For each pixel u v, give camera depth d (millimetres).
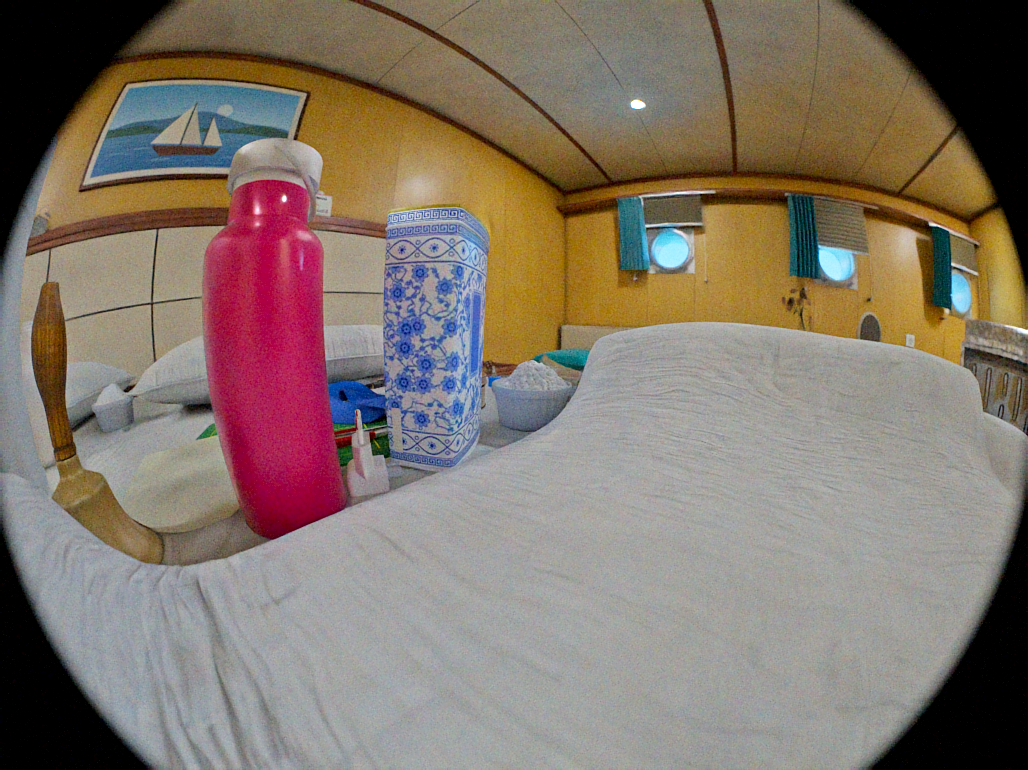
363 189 1023
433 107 1110
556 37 619
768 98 600
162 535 91
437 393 209
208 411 347
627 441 181
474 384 254
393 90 916
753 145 1020
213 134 444
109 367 279
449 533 98
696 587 63
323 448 143
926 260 537
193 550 93
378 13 404
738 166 1304
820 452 124
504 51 720
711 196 1528
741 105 741
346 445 255
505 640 54
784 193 1141
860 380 134
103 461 126
